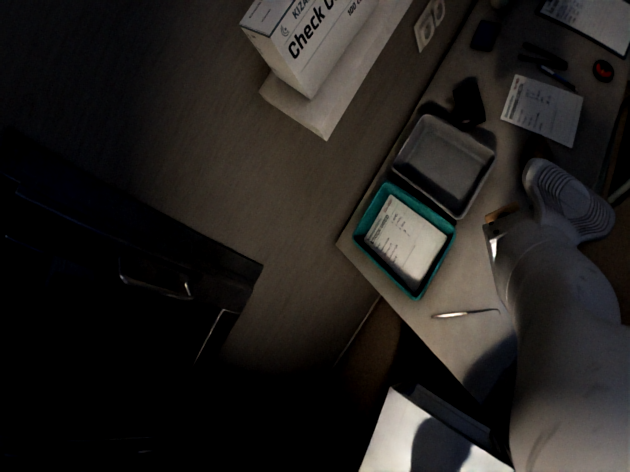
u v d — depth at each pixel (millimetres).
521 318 135
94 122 310
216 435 927
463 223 625
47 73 242
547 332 85
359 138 706
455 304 588
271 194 593
